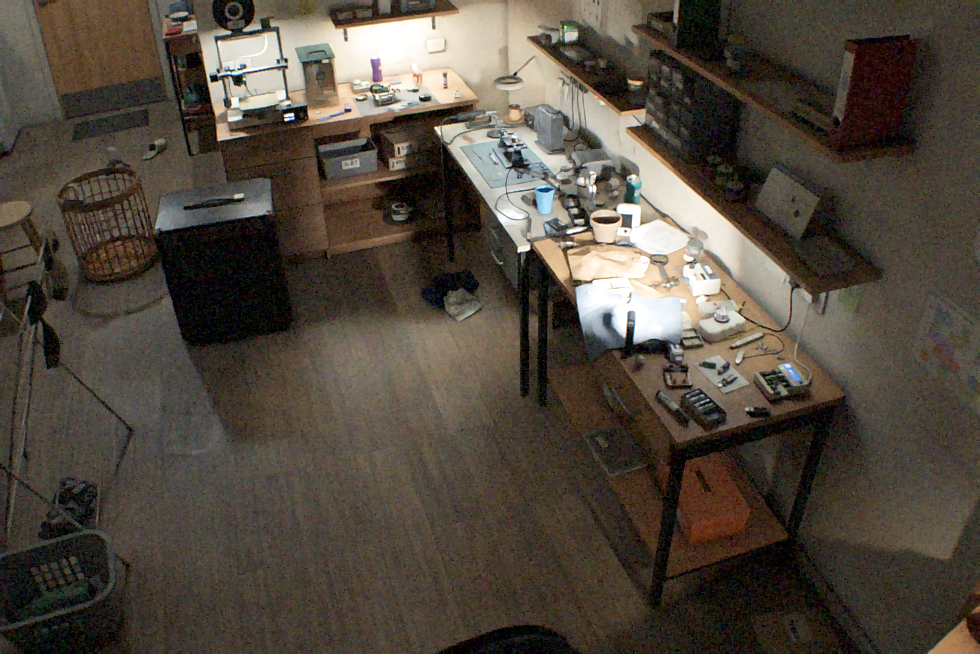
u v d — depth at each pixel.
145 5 6.165
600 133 3.676
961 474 1.940
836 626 2.544
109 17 6.125
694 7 2.414
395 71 4.535
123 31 6.218
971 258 1.783
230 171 4.012
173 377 3.697
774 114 2.043
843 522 2.469
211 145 5.813
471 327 3.933
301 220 4.274
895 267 2.047
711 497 2.660
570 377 3.364
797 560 2.741
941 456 2.002
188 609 2.686
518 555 2.848
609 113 3.540
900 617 2.260
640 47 3.138
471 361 3.726
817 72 2.180
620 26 3.256
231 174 4.021
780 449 2.754
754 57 2.403
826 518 2.556
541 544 2.884
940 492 2.025
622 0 3.190
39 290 2.462
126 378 3.700
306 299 4.171
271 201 3.702
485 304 4.082
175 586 2.763
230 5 3.780
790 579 2.707
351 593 2.736
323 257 4.495
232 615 2.667
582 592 2.712
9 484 2.510
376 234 4.514
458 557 2.849
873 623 2.392
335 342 3.873
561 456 3.230
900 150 1.881
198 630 2.618
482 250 4.494
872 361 2.207
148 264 4.476
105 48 6.243
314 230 4.328
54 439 3.376
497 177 3.529
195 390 3.619
